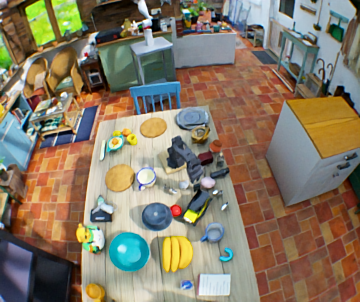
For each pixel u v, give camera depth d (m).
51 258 1.026
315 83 2.493
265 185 1.851
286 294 1.113
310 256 1.293
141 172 1.096
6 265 0.764
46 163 2.223
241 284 0.706
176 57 3.280
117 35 2.405
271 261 1.347
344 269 1.100
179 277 0.759
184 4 3.537
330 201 1.606
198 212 0.888
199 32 3.060
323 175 1.303
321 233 1.411
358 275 1.002
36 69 2.772
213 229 0.905
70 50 2.725
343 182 1.715
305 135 1.278
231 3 5.132
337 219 1.459
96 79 3.018
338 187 1.689
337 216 1.480
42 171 2.137
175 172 1.151
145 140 1.331
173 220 0.959
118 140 1.286
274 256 1.373
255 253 1.421
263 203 1.727
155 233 0.916
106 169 1.193
